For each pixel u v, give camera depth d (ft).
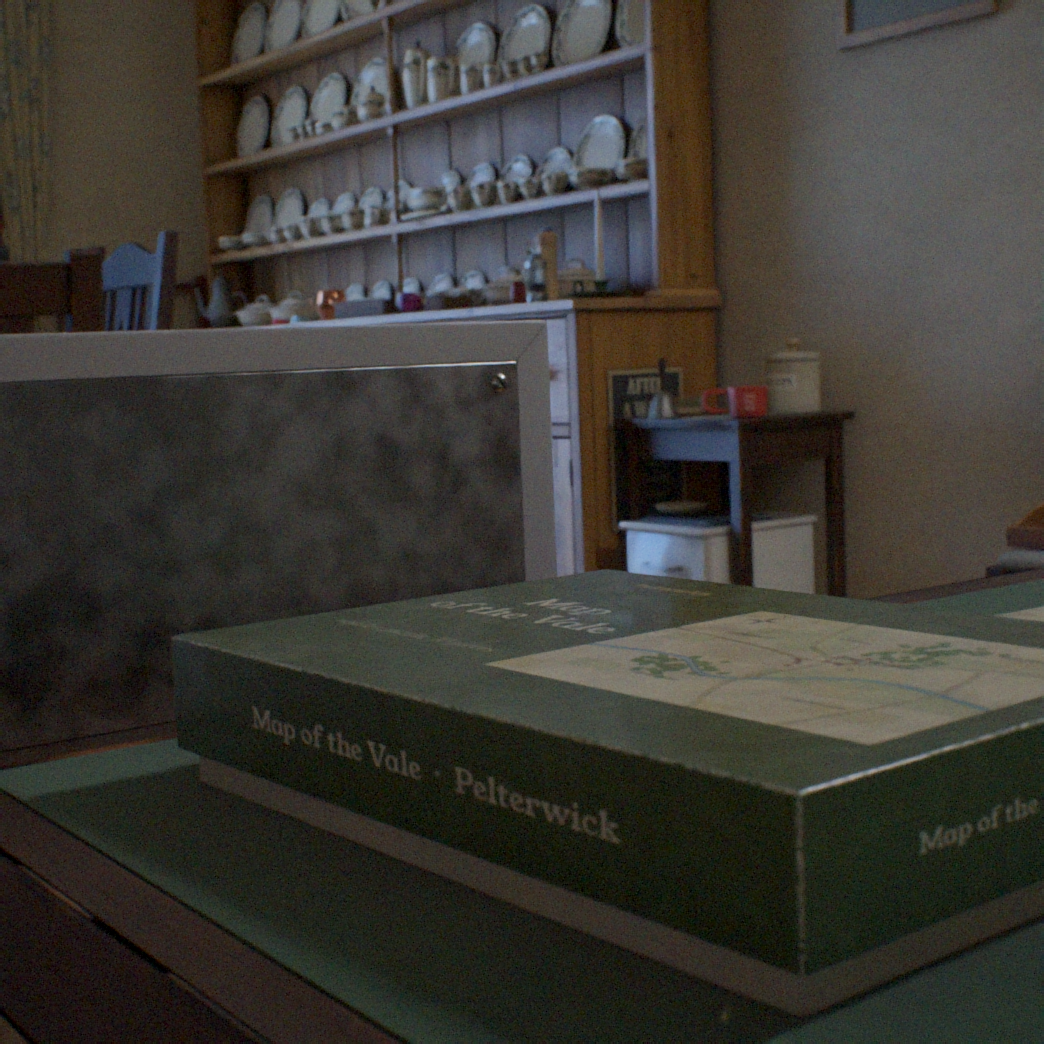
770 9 12.592
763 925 0.929
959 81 11.177
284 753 1.358
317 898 1.178
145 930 1.118
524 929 1.097
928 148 11.448
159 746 1.673
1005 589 2.482
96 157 19.781
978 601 2.380
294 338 2.415
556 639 1.409
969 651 1.280
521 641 1.406
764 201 12.832
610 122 14.067
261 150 19.585
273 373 2.400
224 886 1.214
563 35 14.405
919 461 11.768
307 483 2.441
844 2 11.871
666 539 12.003
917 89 11.482
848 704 1.110
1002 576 2.600
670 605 1.571
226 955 1.064
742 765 0.960
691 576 11.808
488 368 2.601
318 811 1.349
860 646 1.320
